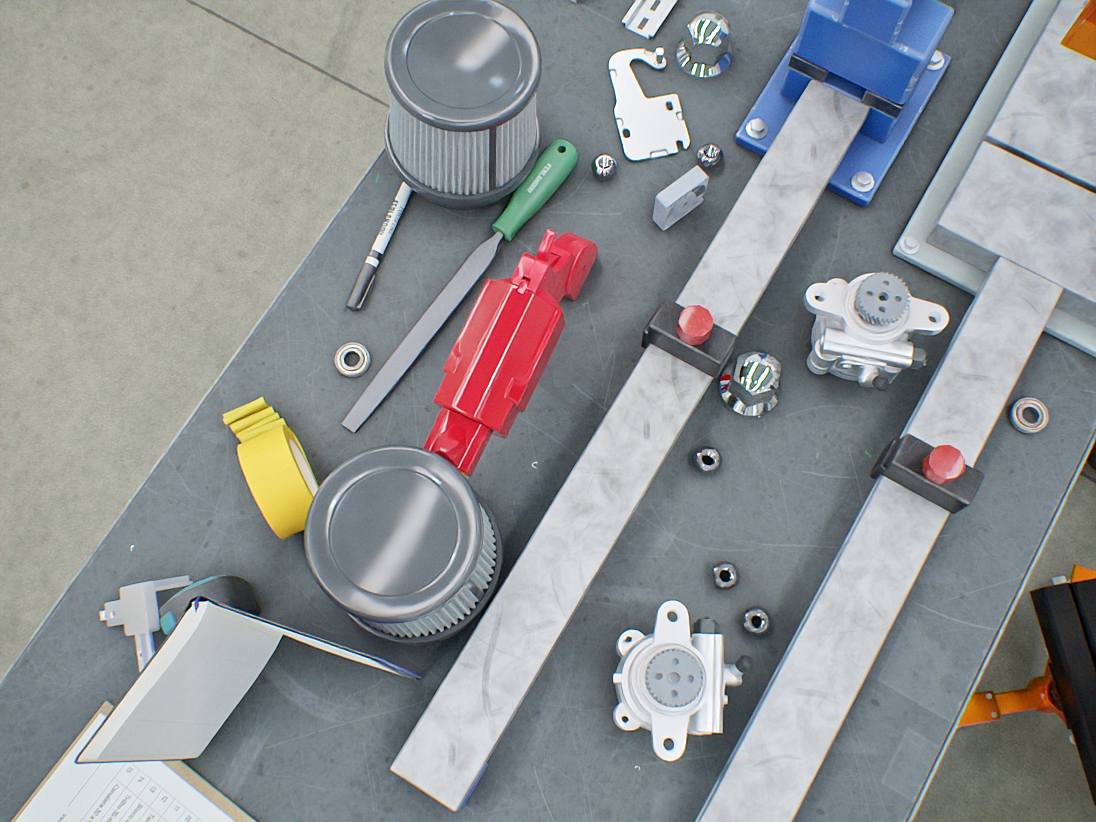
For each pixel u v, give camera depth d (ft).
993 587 3.093
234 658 2.809
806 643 2.906
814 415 3.258
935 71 3.534
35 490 6.196
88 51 7.045
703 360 3.010
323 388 3.335
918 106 3.499
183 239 6.628
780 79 3.545
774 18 3.666
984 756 5.611
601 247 3.442
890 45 3.049
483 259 3.400
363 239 3.477
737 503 3.188
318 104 6.873
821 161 3.285
